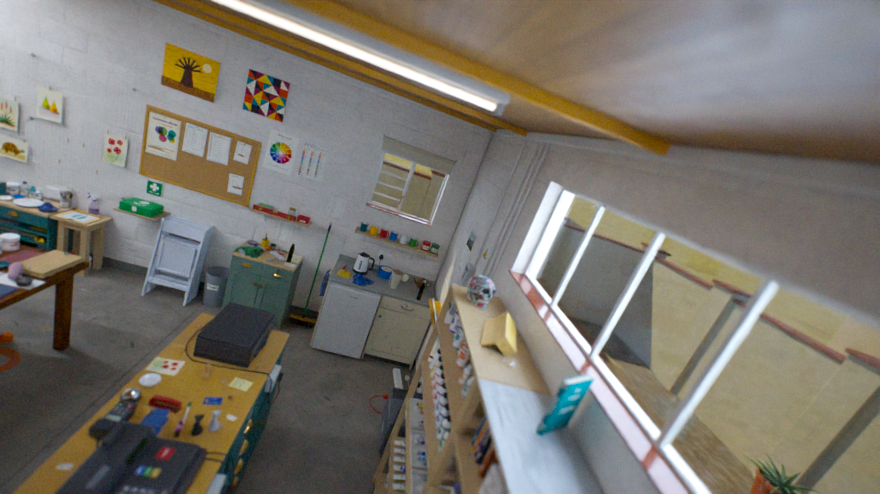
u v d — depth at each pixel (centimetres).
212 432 175.6
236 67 354.6
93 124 360.6
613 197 156.3
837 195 79.7
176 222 388.1
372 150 391.2
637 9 48.1
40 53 337.5
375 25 106.8
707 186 112.7
